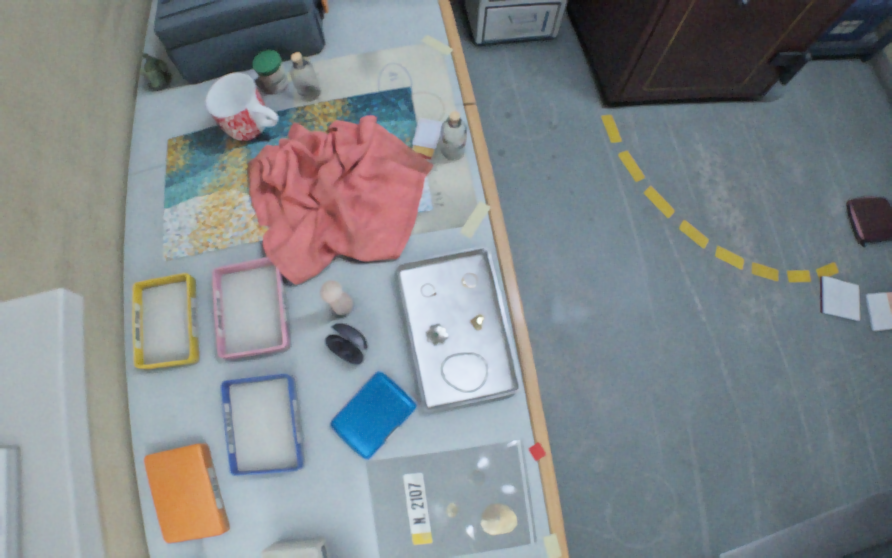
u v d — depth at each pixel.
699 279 1.665
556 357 1.603
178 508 0.621
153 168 0.778
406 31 0.839
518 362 0.703
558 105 1.824
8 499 0.199
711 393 1.571
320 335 0.711
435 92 0.806
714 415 1.553
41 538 0.201
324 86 0.810
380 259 0.727
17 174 0.505
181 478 0.632
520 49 1.888
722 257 1.684
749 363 1.593
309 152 0.761
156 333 0.705
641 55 1.485
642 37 1.390
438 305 0.718
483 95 1.832
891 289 1.658
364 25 0.843
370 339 0.710
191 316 0.693
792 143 1.810
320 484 0.662
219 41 0.730
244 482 0.661
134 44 0.831
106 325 0.683
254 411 0.680
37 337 0.226
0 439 0.212
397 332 0.713
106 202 0.721
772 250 1.693
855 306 1.628
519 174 1.753
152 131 0.796
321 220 0.730
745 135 1.811
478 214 0.754
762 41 1.420
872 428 1.526
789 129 1.827
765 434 1.533
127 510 0.628
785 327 1.623
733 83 1.680
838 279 1.667
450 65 0.820
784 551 1.427
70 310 0.238
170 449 0.670
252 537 0.642
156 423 0.678
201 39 0.715
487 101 1.825
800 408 1.551
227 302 0.717
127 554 0.595
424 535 0.644
